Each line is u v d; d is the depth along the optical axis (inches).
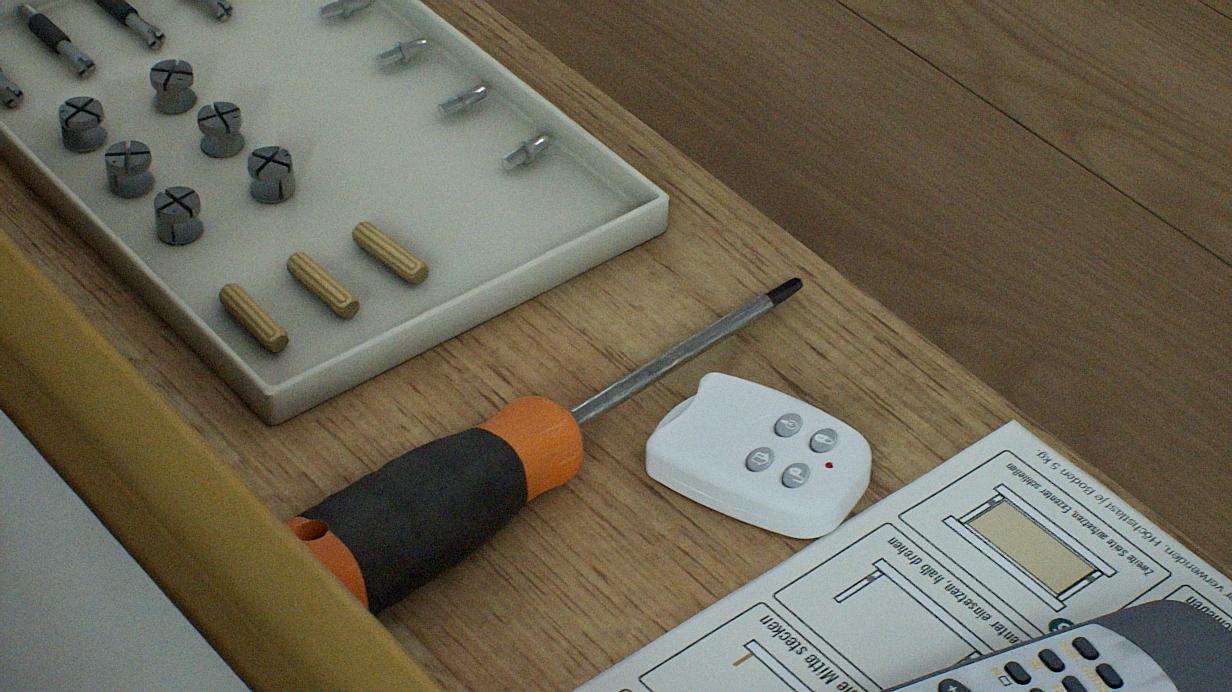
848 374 30.42
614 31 67.11
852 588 27.85
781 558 28.19
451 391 30.14
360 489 27.31
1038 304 59.16
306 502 28.77
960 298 59.29
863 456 28.65
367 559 26.63
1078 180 62.61
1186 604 26.59
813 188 62.28
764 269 31.84
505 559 28.14
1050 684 25.72
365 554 26.62
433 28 34.98
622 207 32.54
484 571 28.01
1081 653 26.04
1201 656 25.99
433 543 27.18
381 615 27.52
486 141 33.54
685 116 64.40
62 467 28.92
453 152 33.36
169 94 33.66
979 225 61.28
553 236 32.10
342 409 29.90
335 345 30.55
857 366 30.53
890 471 29.21
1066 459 29.36
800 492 28.18
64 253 31.95
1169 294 59.46
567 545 28.31
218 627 27.16
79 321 27.74
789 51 66.52
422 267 31.18
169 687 26.39
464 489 27.44
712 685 26.81
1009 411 29.97
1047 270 60.07
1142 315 58.91
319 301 31.14
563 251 31.25
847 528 28.50
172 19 35.54
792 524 28.23
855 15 67.76
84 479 28.78
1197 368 57.58
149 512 28.37
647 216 31.92
